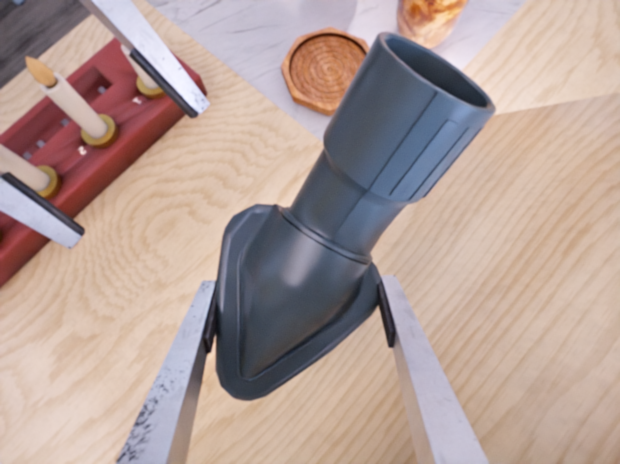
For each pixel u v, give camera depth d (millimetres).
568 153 264
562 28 483
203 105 163
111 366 396
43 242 421
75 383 393
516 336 194
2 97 477
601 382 155
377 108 111
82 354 400
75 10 1571
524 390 173
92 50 491
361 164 120
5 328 408
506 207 268
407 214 349
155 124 434
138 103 429
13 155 353
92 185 422
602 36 479
